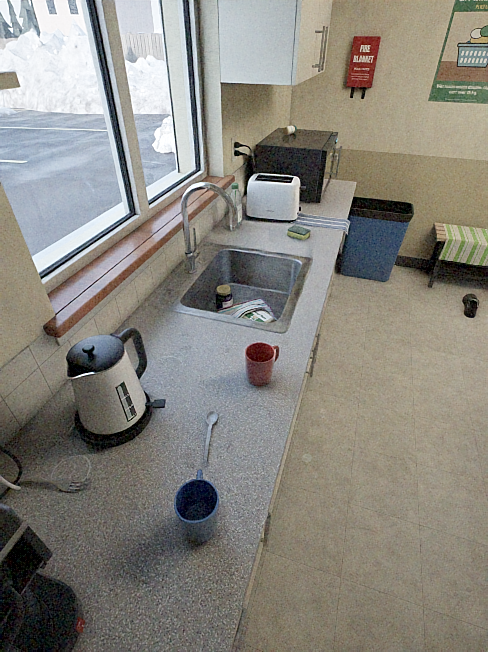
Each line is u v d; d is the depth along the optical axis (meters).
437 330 2.614
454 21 2.286
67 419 0.899
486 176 2.727
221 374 1.022
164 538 0.689
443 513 1.611
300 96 2.786
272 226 1.814
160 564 0.655
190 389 0.978
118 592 0.622
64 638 0.543
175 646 0.567
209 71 1.547
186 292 1.349
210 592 0.623
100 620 0.592
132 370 0.821
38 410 0.918
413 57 2.449
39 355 0.885
